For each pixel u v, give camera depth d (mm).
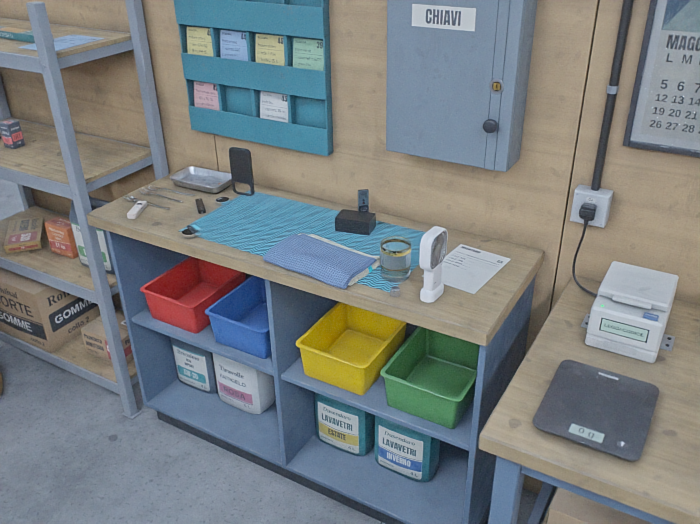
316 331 2049
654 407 1333
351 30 1842
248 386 2353
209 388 2504
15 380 2804
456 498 2085
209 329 2249
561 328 1600
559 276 1849
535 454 1256
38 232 2684
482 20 1546
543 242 1828
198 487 2292
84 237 2222
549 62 1613
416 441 2051
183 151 2383
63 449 2457
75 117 2604
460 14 1565
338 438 2233
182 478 2328
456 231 1935
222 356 2363
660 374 1447
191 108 2226
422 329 2037
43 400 2692
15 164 2322
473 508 1896
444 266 1761
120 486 2302
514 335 1818
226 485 2298
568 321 1624
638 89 1519
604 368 1468
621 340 1488
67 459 2414
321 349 2096
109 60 2371
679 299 1706
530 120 1698
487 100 1624
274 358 1999
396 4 1634
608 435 1268
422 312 1580
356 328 2206
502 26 1529
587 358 1499
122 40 2183
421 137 1759
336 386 1985
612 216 1700
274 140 2106
